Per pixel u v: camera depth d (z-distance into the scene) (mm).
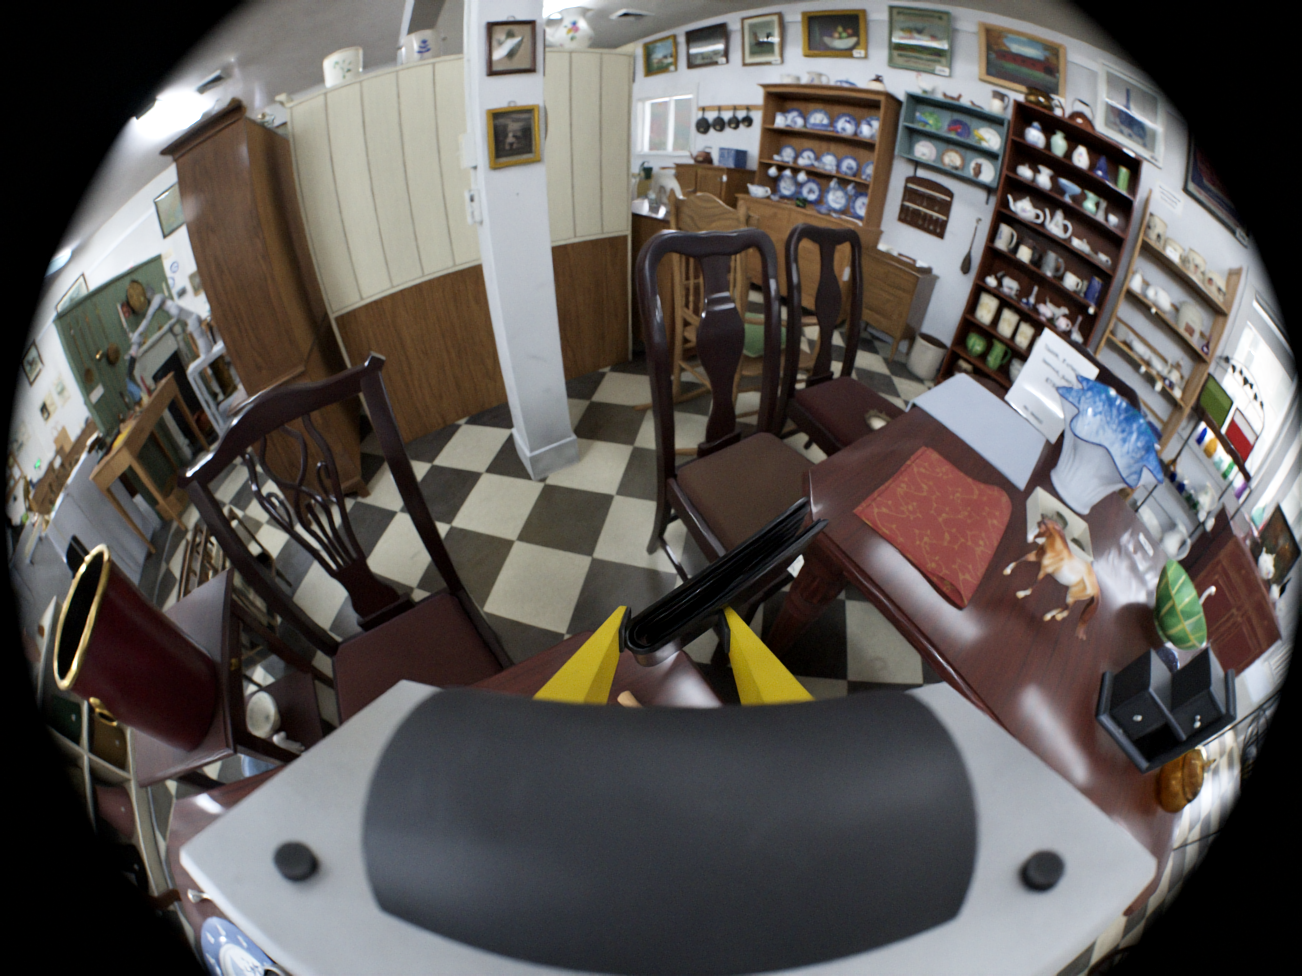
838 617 1287
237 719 443
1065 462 621
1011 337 1831
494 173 814
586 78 1066
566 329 1989
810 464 1087
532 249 1050
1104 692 321
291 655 803
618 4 1703
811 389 1353
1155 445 403
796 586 820
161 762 231
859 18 1141
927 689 64
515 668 425
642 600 1331
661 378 885
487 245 999
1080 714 322
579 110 1181
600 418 1973
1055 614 447
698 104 2956
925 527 569
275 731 715
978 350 2020
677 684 422
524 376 1348
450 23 1447
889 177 2026
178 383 1689
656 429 982
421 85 759
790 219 2603
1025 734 331
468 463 1748
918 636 459
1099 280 1012
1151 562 496
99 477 644
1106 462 470
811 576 733
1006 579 503
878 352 2703
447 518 1531
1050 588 484
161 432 1442
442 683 654
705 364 946
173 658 311
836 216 2308
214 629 493
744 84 2406
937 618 467
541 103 716
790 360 1256
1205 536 743
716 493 1000
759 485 1020
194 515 1434
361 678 632
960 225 1825
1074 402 588
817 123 2032
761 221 2842
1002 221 1482
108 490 741
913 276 2086
